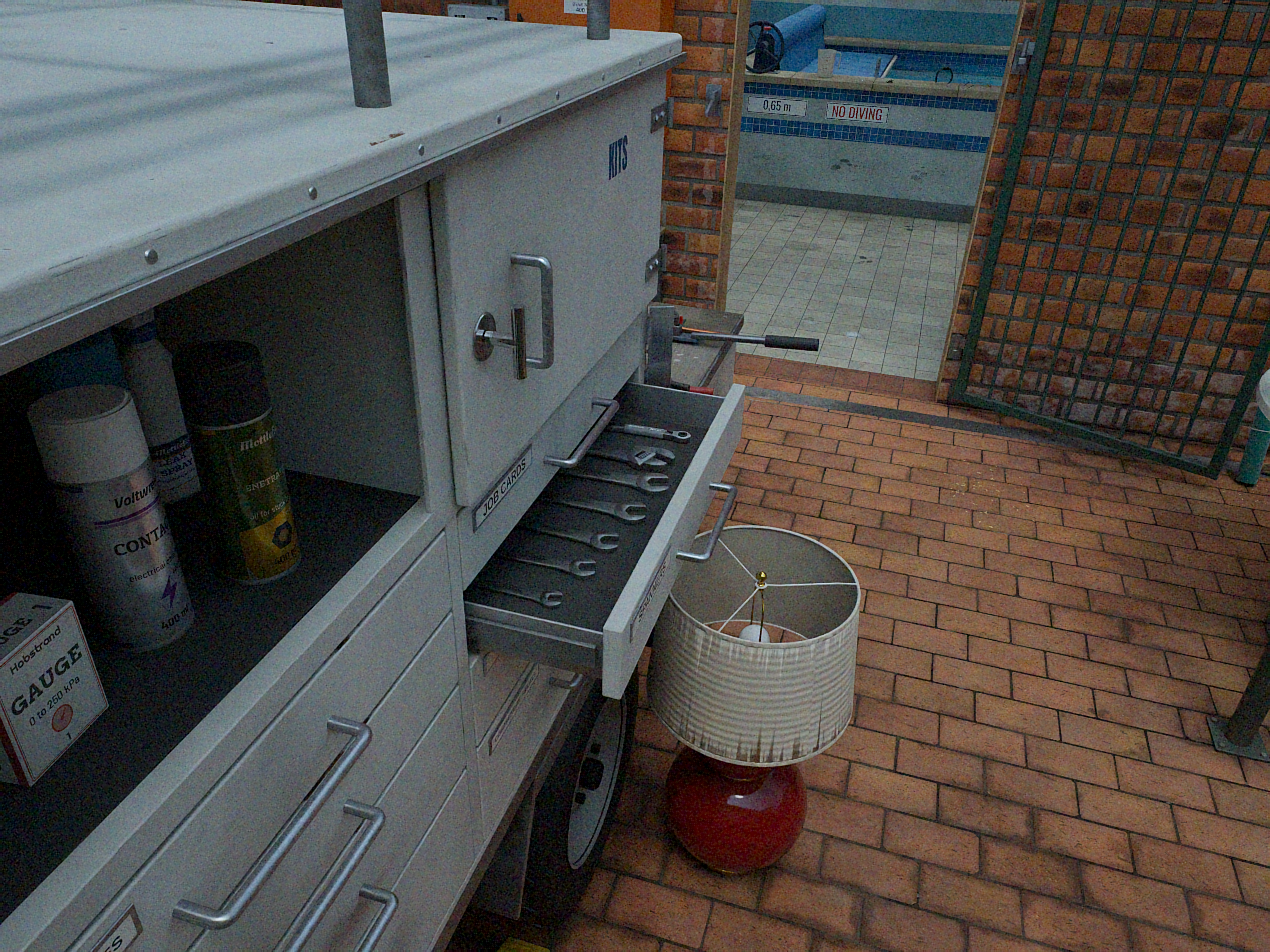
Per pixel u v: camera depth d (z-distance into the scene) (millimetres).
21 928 531
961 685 2542
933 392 4135
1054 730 2413
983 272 3661
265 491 762
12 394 1033
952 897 1990
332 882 772
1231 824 2180
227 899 701
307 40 1115
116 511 661
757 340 2142
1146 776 2293
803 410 3941
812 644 1575
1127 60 3261
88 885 558
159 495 695
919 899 1984
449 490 931
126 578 688
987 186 3580
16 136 628
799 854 2066
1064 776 2286
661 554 1098
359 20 732
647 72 1186
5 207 489
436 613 954
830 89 6352
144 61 926
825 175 6634
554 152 983
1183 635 2757
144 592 700
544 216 988
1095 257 3588
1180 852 2109
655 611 1124
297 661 726
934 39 8490
